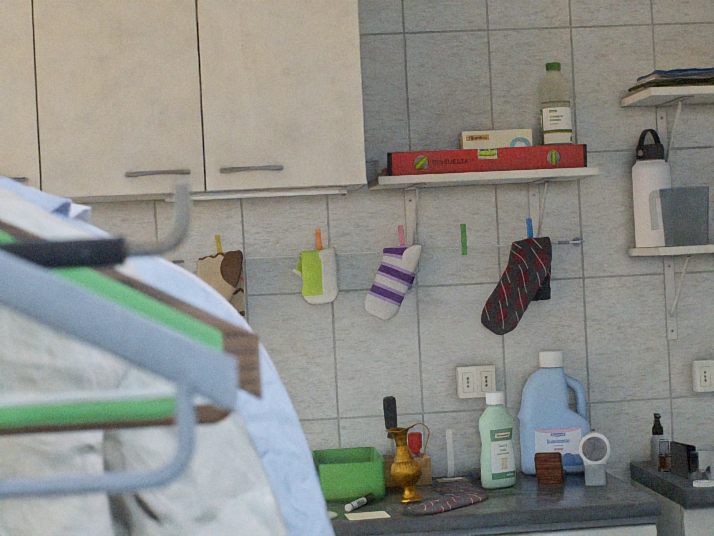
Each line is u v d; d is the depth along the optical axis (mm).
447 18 3549
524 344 3568
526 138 3482
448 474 3501
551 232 3572
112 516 859
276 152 3205
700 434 3606
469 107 3554
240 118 3198
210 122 3193
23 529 821
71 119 3167
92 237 501
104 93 3173
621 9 3585
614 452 3588
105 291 614
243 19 3198
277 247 3516
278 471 990
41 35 3161
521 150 3316
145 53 3180
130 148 3178
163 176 3185
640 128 3590
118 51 3175
